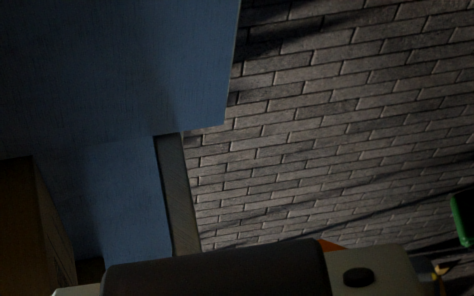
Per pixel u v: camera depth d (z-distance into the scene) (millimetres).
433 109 3475
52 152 1023
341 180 4049
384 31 2858
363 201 4352
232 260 176
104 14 719
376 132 3596
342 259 216
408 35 2906
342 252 219
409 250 5284
